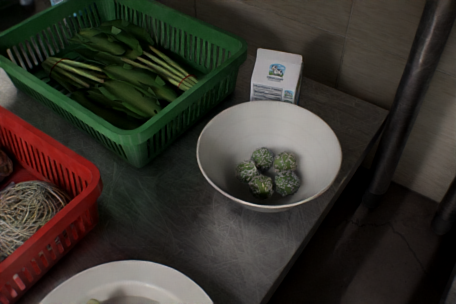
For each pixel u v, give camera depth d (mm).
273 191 547
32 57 789
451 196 687
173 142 643
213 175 537
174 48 763
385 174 720
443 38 534
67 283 475
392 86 714
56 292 468
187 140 646
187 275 504
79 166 512
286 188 544
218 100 685
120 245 531
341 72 757
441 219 729
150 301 474
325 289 699
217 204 569
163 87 666
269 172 586
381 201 811
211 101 666
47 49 756
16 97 716
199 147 538
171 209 565
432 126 715
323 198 573
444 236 759
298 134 588
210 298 485
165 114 561
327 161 544
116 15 877
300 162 586
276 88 600
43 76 747
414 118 633
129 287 477
